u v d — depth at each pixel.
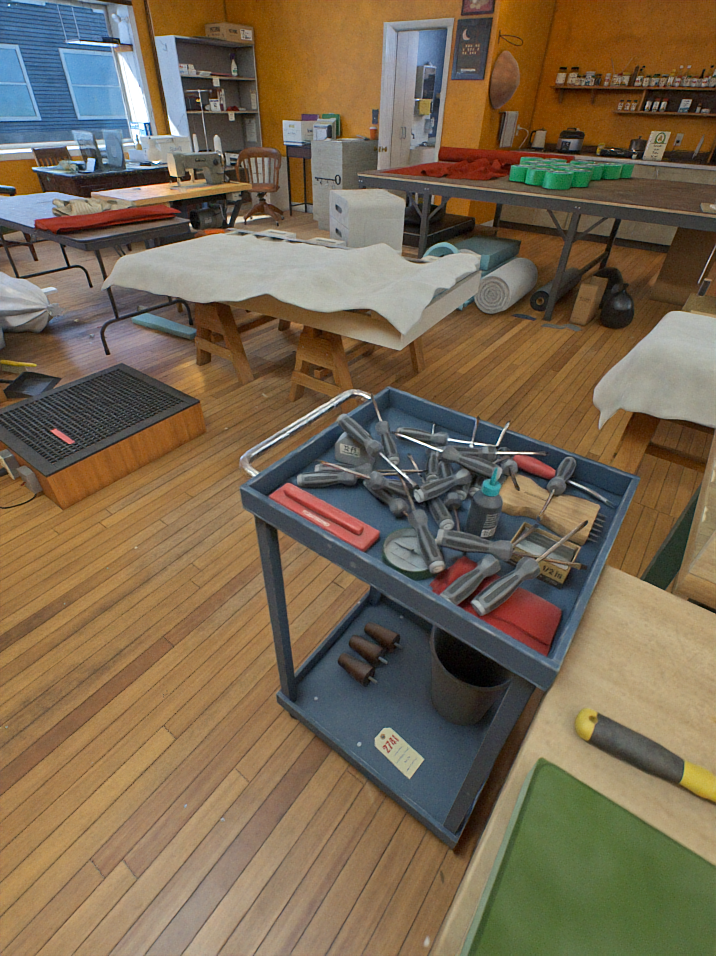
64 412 2.199
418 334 2.026
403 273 2.375
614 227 4.511
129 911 0.992
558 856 0.374
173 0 5.850
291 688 1.190
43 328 3.337
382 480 0.761
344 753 1.123
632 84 5.375
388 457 0.881
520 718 1.324
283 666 1.111
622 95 5.538
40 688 1.364
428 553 0.664
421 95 6.607
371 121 5.957
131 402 2.280
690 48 5.023
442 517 0.749
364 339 1.983
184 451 2.292
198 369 2.984
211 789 1.173
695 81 4.998
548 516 0.758
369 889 1.028
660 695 0.548
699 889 0.359
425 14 5.043
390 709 1.238
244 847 1.083
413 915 0.996
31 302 3.159
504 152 4.696
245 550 1.798
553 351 3.303
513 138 5.988
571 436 2.459
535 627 0.607
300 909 1.000
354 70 5.771
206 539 1.839
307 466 0.887
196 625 1.539
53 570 1.705
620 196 3.315
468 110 5.253
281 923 0.982
